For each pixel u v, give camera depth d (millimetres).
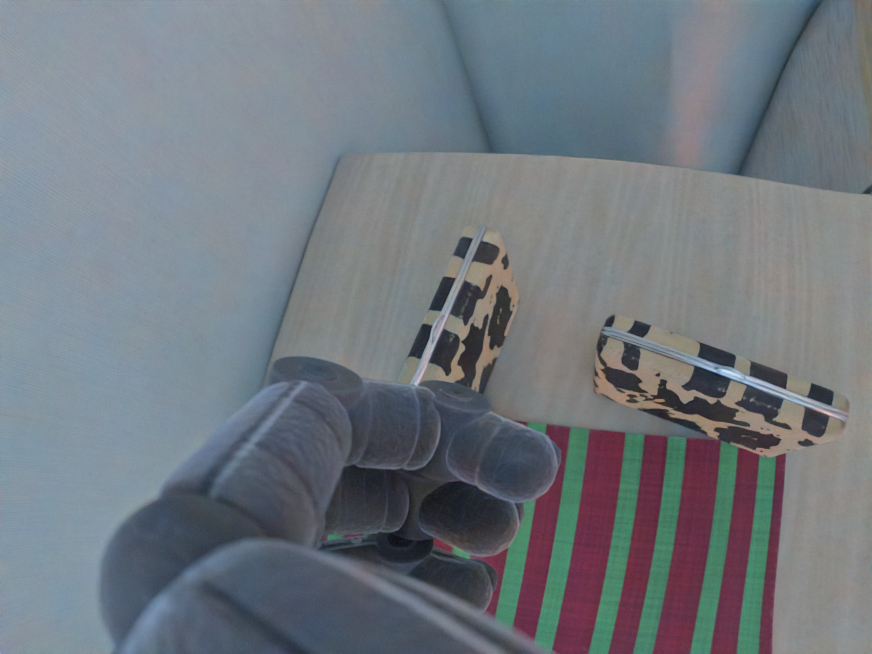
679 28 503
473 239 239
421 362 222
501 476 79
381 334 339
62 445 199
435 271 342
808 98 424
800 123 446
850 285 244
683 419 235
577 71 644
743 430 200
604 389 256
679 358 188
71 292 199
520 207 338
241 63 280
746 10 443
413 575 92
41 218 176
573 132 786
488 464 80
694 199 299
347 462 79
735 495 231
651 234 301
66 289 195
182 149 253
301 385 71
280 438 53
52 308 189
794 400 164
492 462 80
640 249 300
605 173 326
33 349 180
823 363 237
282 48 314
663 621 220
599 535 250
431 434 82
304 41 336
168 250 258
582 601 239
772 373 172
